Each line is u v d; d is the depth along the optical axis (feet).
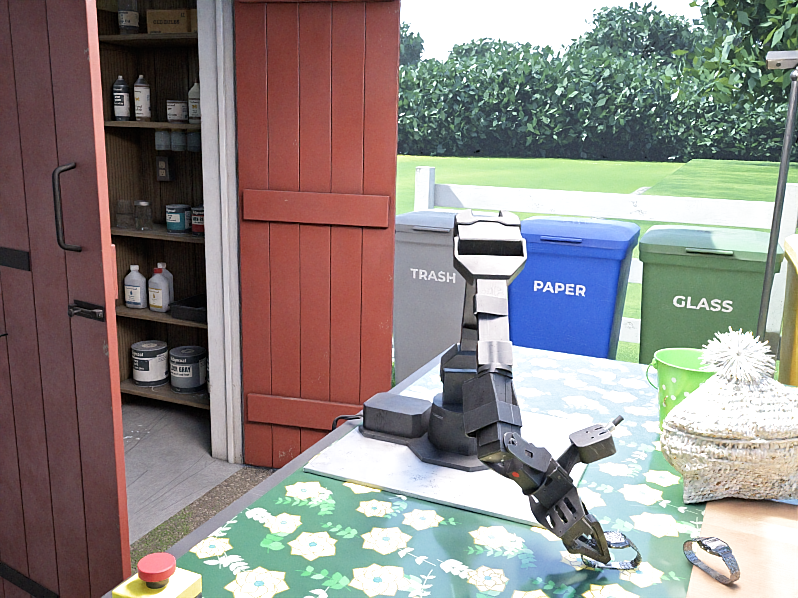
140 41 10.580
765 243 9.996
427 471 3.990
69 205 4.730
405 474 3.948
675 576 3.151
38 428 5.402
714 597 2.997
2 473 5.804
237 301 9.591
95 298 4.755
